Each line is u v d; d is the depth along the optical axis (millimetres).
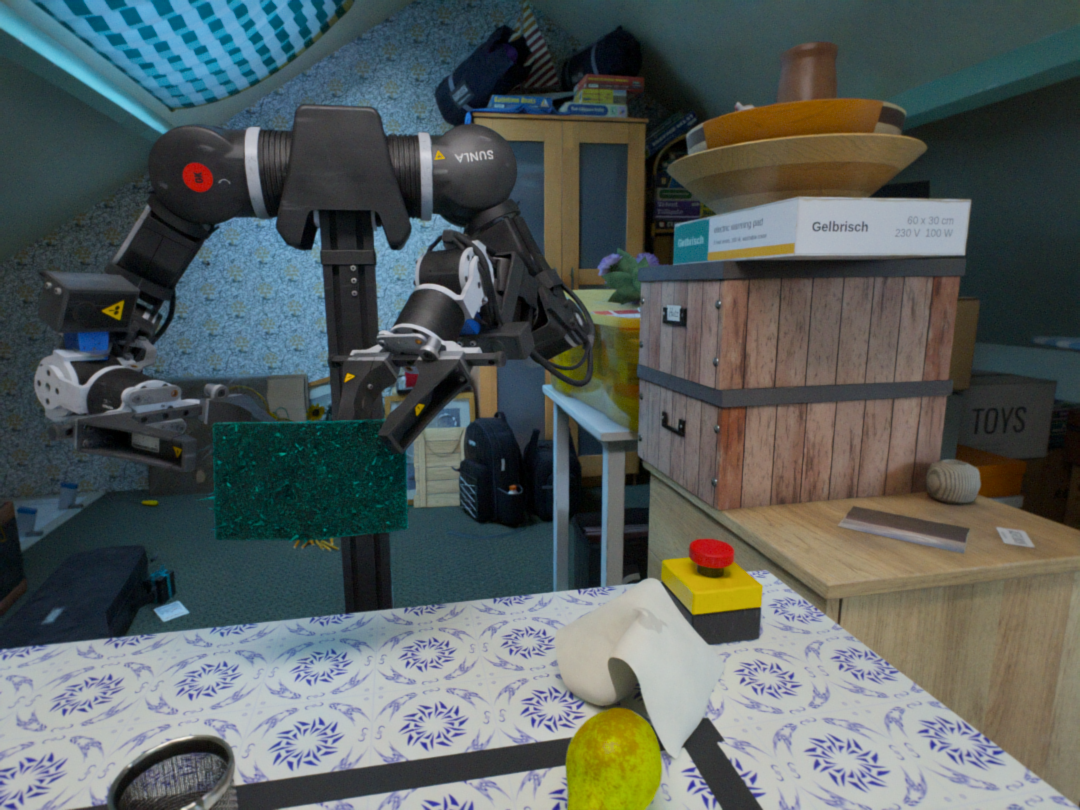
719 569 562
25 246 2915
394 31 3051
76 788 400
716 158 899
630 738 362
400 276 3262
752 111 869
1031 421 2299
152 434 465
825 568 752
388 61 3070
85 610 1706
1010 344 3664
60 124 2174
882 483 1001
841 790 390
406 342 520
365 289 745
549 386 1936
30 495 3127
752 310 903
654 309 1139
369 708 472
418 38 3076
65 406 544
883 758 416
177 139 654
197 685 503
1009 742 827
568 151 2798
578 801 349
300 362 3248
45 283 534
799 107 840
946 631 773
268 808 382
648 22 2747
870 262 919
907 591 751
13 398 3036
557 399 1745
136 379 538
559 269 2886
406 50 3076
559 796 389
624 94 2818
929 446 1006
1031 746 835
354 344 746
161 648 555
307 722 458
